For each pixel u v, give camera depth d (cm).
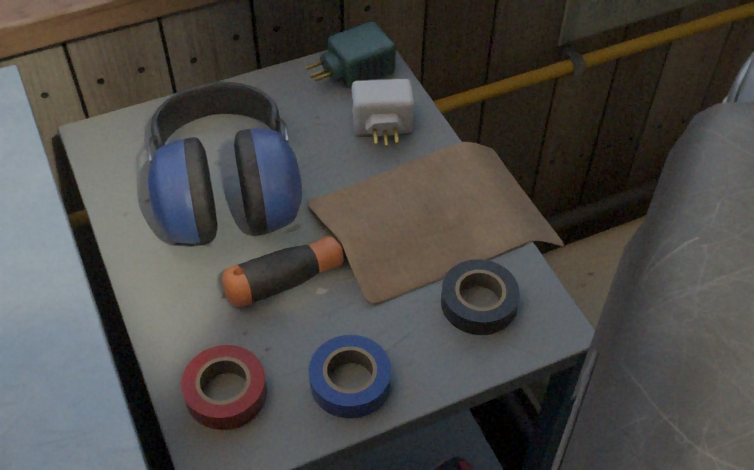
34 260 69.3
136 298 76.9
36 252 69.8
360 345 72.0
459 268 76.6
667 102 139.7
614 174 148.3
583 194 148.9
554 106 128.8
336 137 88.5
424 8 105.2
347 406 68.8
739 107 19.1
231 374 72.5
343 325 75.4
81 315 66.3
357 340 72.3
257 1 94.9
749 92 28.7
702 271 16.4
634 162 148.3
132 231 81.3
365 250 78.3
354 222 80.2
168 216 74.6
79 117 96.2
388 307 76.5
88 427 60.9
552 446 87.0
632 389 15.1
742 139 18.4
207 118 90.0
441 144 88.1
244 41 97.9
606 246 127.4
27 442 60.2
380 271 77.8
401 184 84.3
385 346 74.2
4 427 60.8
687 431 14.4
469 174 85.2
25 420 61.2
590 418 15.3
